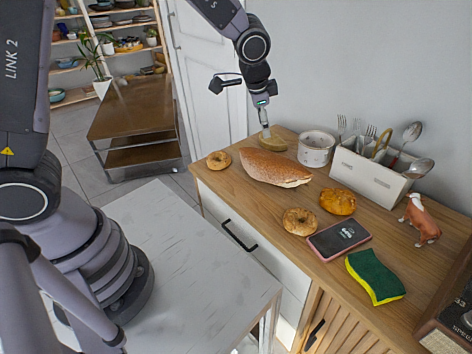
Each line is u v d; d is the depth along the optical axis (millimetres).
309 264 560
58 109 3086
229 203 720
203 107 1521
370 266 526
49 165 371
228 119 1352
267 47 400
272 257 682
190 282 605
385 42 634
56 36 2791
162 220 755
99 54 3067
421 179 719
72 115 2953
